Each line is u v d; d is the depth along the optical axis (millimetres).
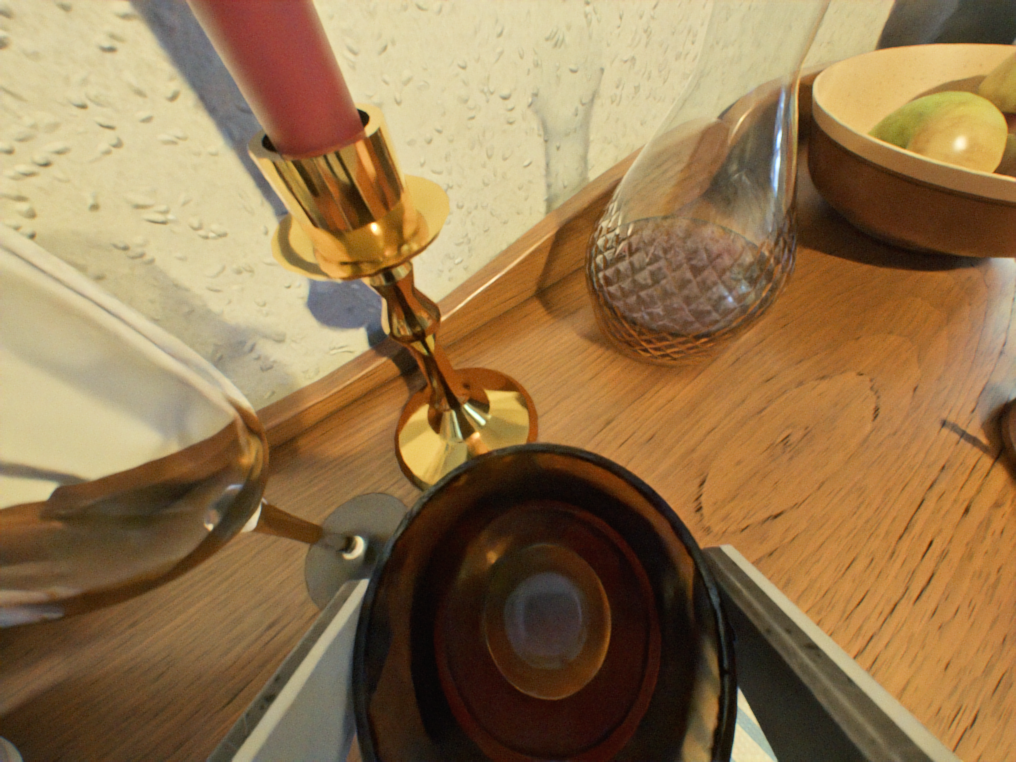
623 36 217
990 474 181
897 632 149
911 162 203
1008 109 251
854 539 170
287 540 189
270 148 85
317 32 68
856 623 152
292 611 170
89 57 112
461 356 252
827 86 286
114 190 132
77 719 154
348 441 220
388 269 91
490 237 254
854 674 55
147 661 163
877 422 201
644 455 201
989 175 184
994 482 179
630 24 215
